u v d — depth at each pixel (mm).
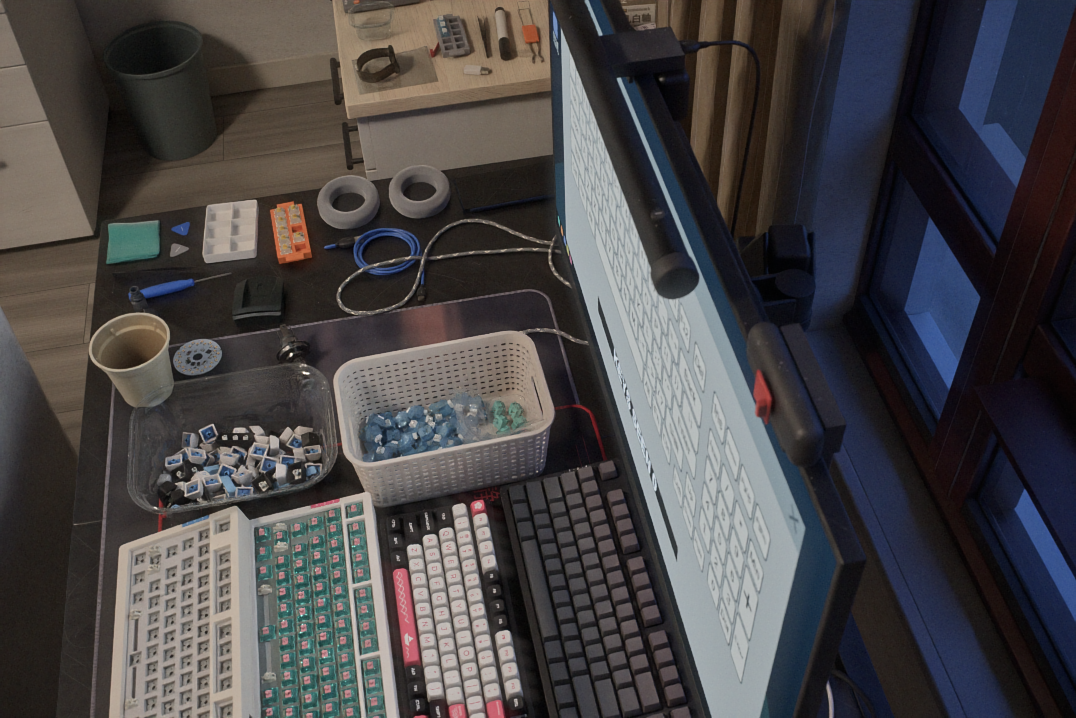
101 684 1164
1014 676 1269
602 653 1130
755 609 700
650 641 1132
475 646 1152
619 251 952
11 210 2615
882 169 1433
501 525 1274
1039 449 1069
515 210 1634
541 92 1878
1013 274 1146
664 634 1130
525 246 1583
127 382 1362
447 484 1281
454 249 1584
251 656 1139
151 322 1400
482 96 1848
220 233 1619
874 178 1442
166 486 1263
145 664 1150
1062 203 1046
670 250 630
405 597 1184
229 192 2845
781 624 648
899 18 1275
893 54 1309
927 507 1423
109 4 2887
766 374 569
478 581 1192
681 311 768
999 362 1208
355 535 1228
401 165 1931
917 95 1338
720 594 787
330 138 2976
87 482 1339
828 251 1521
